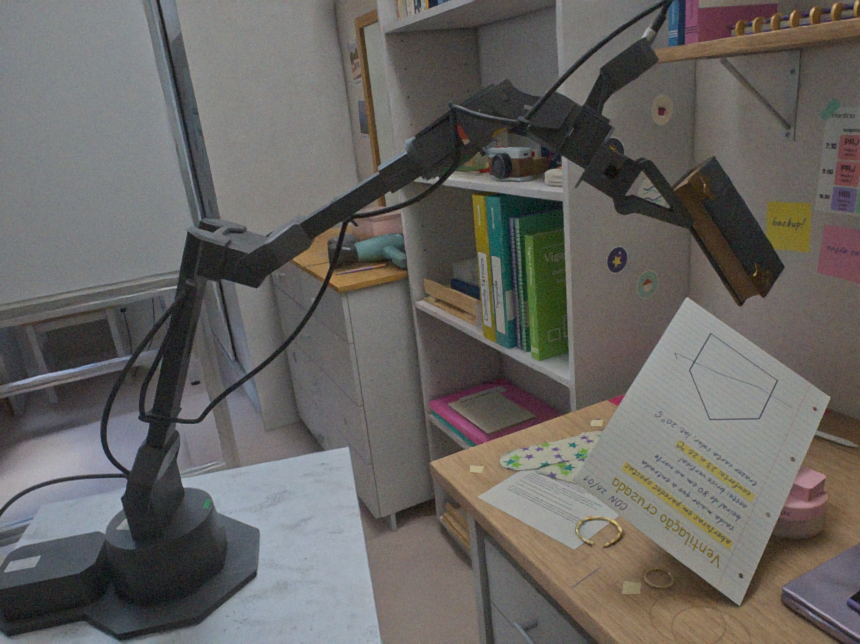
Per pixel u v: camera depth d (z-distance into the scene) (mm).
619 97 1061
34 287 1757
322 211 661
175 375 710
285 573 792
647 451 736
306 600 744
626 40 1039
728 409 777
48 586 745
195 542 761
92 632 731
